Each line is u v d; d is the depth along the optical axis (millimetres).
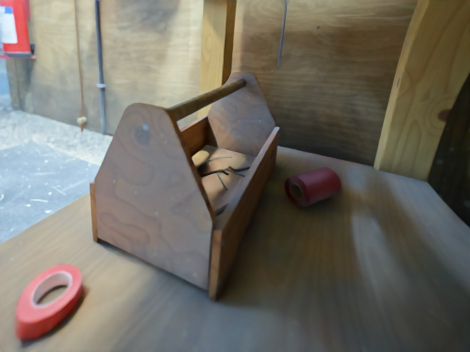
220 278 336
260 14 952
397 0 758
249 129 725
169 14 1145
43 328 307
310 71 906
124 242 394
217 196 544
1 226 789
